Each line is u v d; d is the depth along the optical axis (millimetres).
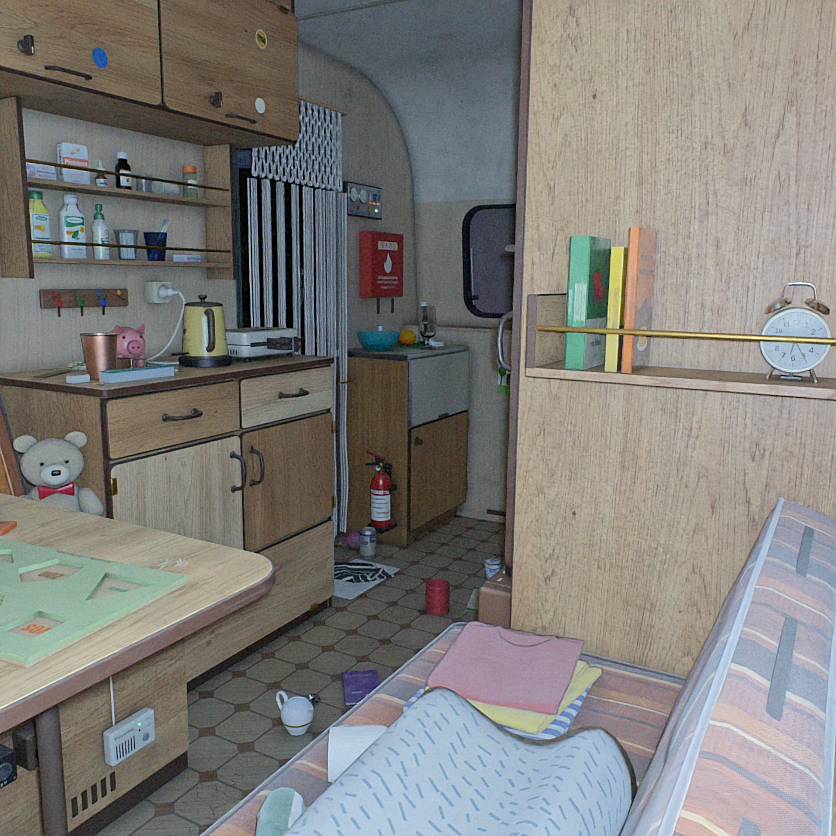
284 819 759
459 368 3428
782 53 979
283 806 777
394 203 3501
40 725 1009
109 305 2202
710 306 1065
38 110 1960
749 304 1041
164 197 2213
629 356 1024
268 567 919
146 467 1834
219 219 2474
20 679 658
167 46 1917
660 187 1075
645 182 1083
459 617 2540
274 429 2234
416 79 3181
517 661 1076
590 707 1062
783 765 435
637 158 1084
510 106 3190
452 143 3439
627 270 1009
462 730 826
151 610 797
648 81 1062
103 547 979
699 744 436
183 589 851
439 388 3278
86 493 1640
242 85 2156
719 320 1062
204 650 2068
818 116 970
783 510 892
